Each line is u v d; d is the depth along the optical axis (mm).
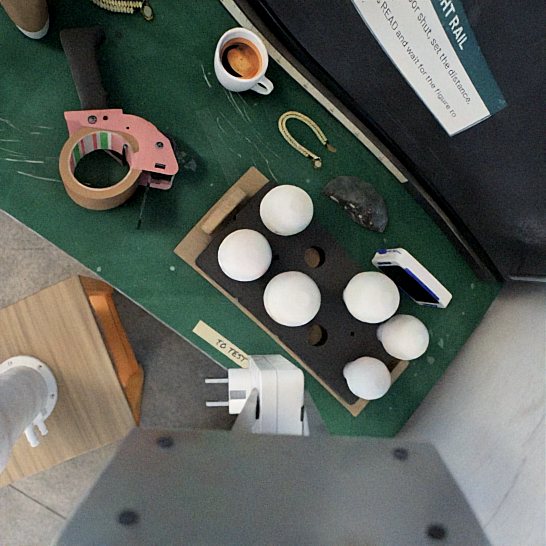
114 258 507
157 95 433
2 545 1413
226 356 587
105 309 1079
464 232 531
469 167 403
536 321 570
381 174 528
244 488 128
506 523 465
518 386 551
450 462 600
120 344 1122
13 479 737
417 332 505
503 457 519
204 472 136
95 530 109
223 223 511
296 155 499
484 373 626
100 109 390
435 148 415
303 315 466
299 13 357
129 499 122
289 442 155
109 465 139
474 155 380
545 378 511
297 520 115
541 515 425
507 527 460
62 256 1125
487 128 336
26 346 660
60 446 736
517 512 458
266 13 376
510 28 261
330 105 461
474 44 281
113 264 510
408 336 507
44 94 404
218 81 440
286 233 455
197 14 404
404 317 517
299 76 439
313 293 458
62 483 1381
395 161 498
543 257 441
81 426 732
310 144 495
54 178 449
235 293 528
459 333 647
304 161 504
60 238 481
